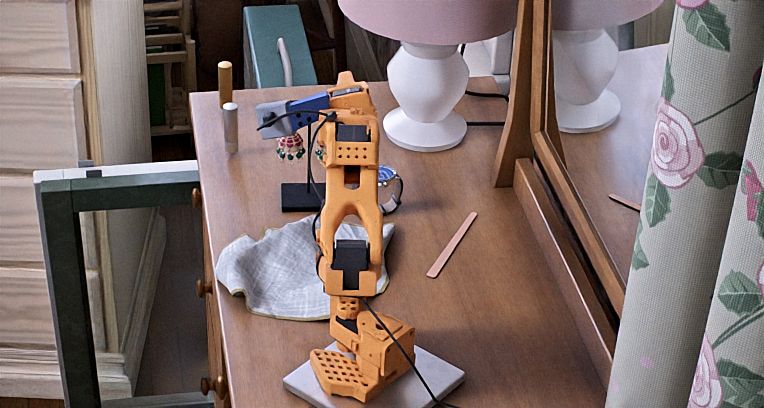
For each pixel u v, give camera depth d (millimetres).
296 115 1487
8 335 2495
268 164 1880
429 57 1860
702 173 752
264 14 2739
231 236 1742
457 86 1881
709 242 774
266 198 1813
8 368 2540
